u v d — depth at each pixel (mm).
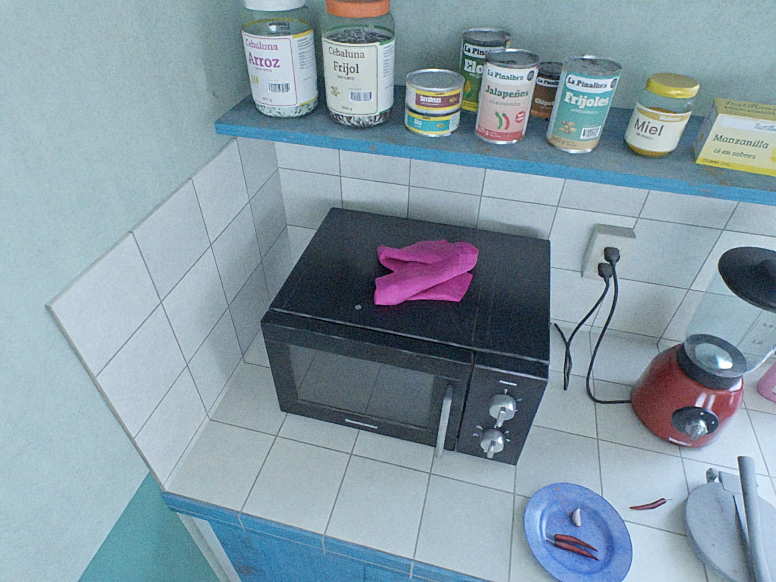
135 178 656
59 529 633
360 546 788
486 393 763
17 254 508
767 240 899
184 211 761
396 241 951
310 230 1157
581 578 743
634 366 1071
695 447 911
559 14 756
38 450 578
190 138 757
